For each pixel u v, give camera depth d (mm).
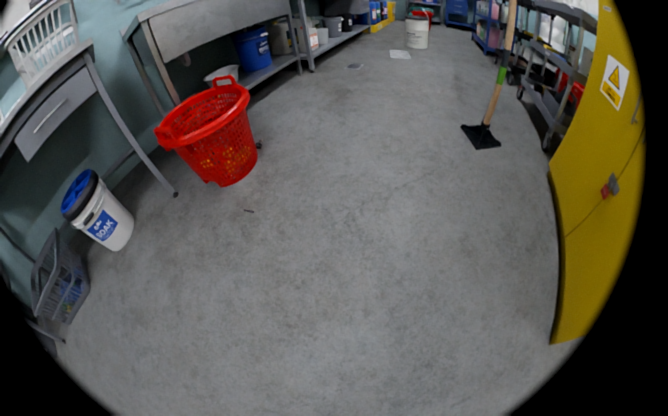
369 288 501
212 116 1058
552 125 567
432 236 580
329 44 2053
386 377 265
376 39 2656
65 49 305
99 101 845
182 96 1450
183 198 892
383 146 963
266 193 857
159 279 556
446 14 3589
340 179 855
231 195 873
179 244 689
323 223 709
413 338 343
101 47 741
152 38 690
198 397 196
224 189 907
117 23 777
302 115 1292
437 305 399
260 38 1436
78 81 377
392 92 1359
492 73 1479
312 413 194
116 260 597
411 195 727
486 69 1561
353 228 673
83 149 786
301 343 394
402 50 2107
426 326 360
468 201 636
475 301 357
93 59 620
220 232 728
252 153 968
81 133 758
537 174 590
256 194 860
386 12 3595
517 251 407
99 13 620
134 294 480
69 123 658
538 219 443
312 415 188
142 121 1190
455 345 275
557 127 539
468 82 1364
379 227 656
